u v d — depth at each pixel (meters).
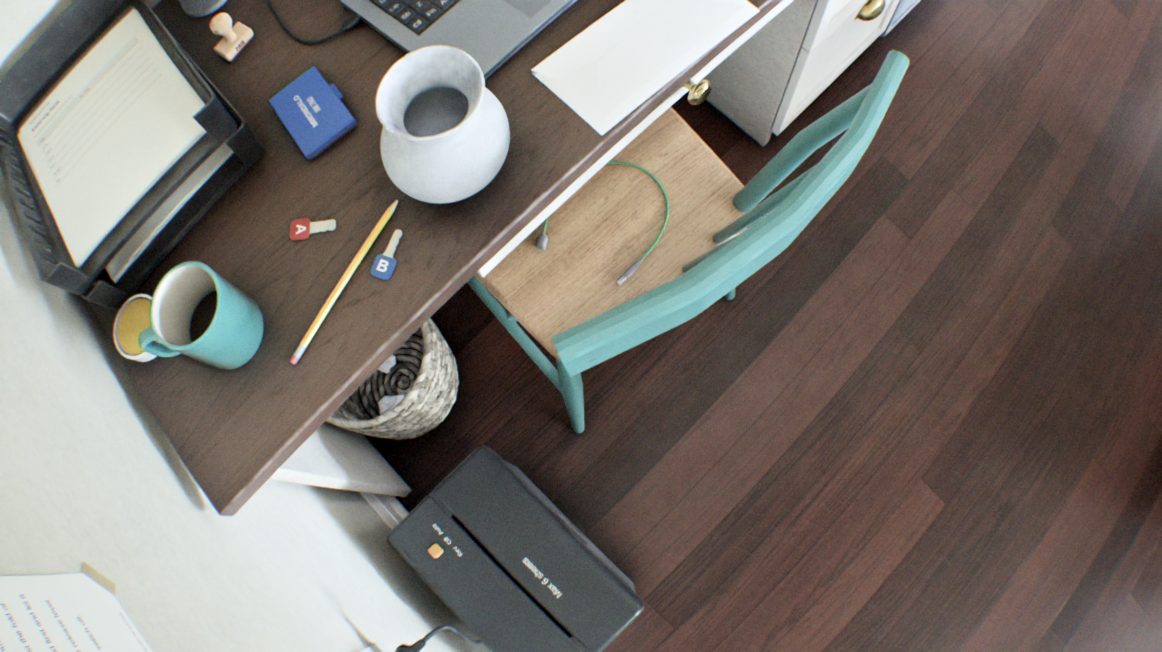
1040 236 1.428
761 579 1.281
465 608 0.934
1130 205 1.440
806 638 1.245
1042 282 1.400
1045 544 1.253
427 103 0.670
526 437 1.371
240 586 0.589
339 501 1.102
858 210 1.459
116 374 0.682
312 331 0.659
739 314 1.413
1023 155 1.482
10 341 0.494
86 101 0.677
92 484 0.481
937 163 1.482
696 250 0.976
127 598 0.412
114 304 0.665
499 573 0.941
